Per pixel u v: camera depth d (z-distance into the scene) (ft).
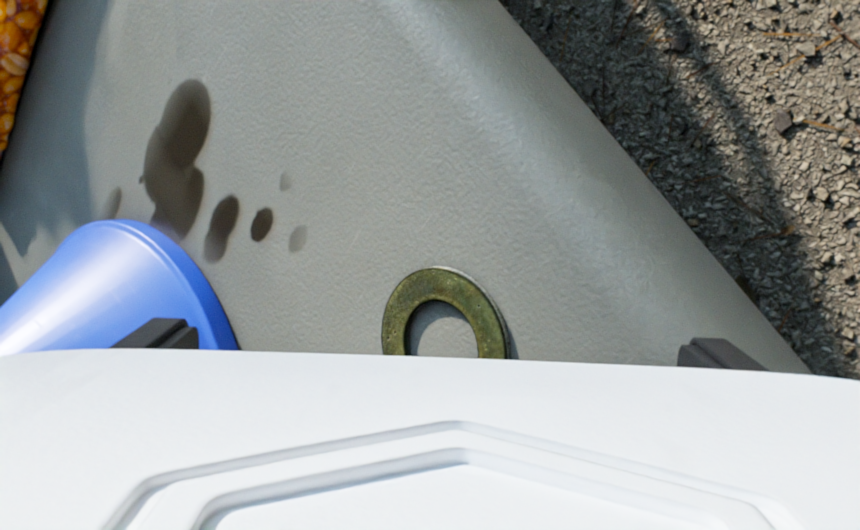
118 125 0.847
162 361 0.236
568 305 0.543
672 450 0.182
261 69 0.702
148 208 0.831
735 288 0.568
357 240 0.655
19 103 0.973
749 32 2.804
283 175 0.700
